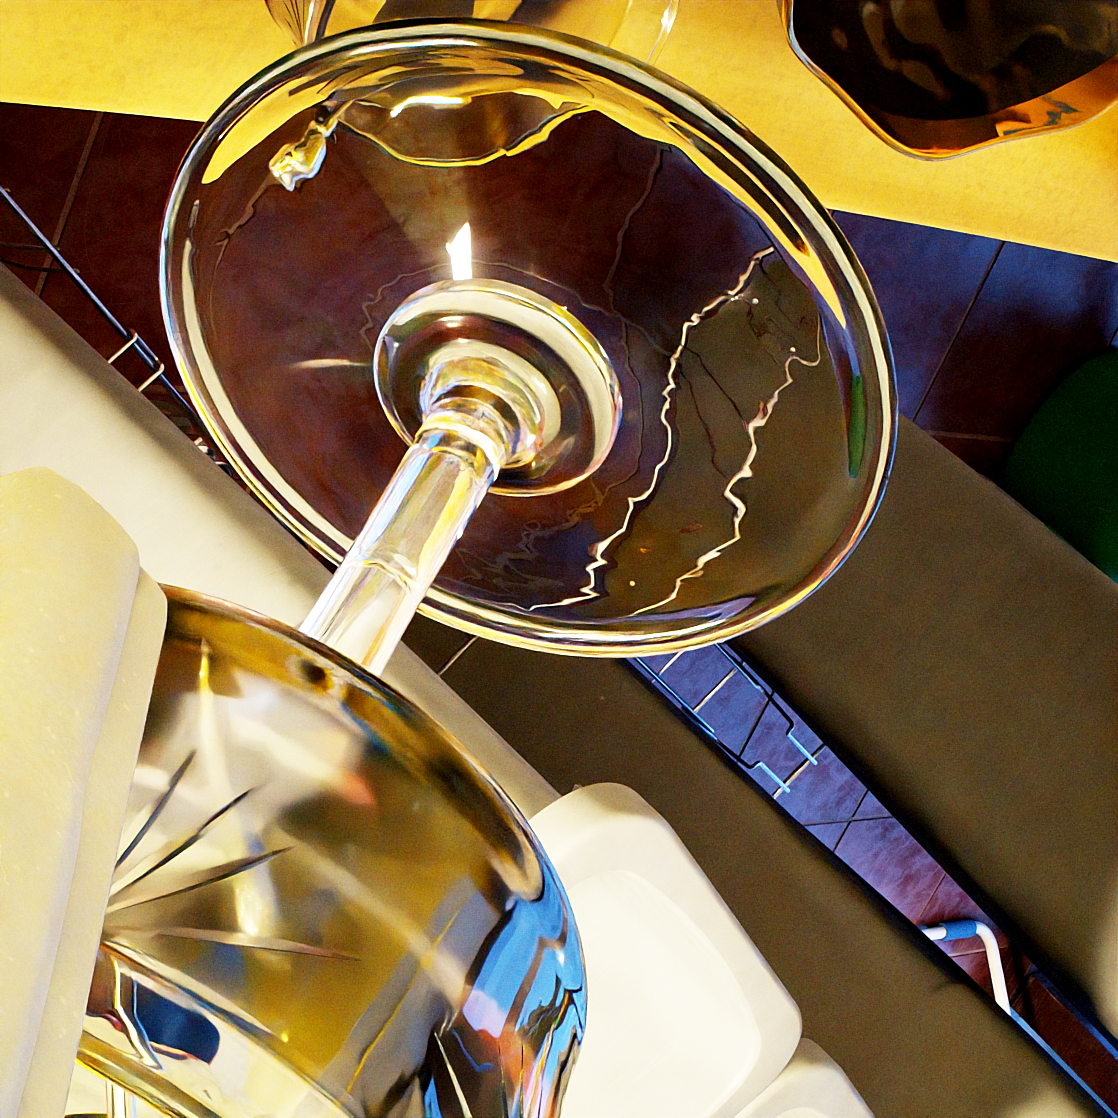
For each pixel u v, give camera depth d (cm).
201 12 59.5
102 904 12.4
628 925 123.0
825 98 73.4
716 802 182.8
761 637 185.5
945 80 68.9
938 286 231.3
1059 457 251.5
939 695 175.4
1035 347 246.4
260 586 113.2
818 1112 126.0
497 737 108.7
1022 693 172.0
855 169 76.3
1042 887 167.7
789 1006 116.5
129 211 175.7
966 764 173.0
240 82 61.7
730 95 71.2
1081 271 241.8
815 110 73.5
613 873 118.5
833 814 285.9
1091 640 170.8
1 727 12.3
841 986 172.8
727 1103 119.6
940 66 69.0
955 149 67.9
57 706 12.7
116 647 13.3
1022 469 255.2
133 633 13.6
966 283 233.2
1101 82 70.3
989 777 171.7
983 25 69.6
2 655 12.6
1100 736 168.0
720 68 70.2
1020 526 177.1
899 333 233.0
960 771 173.2
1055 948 167.2
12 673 12.6
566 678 192.6
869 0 67.2
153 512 117.5
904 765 176.0
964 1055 166.9
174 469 118.7
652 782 185.7
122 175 173.1
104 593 13.4
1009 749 171.4
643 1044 122.0
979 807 171.7
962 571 177.5
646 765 186.5
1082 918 165.4
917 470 182.4
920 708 176.1
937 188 79.1
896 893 307.0
